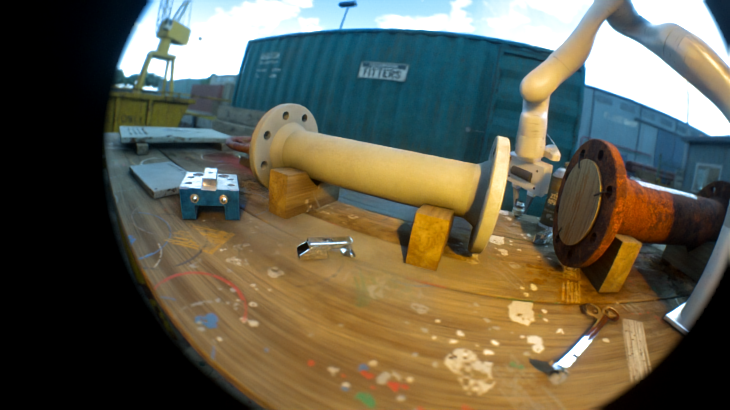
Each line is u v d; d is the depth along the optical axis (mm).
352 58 3200
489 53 2817
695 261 228
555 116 2612
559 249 346
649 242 269
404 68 3010
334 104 3264
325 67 3263
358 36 3168
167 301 85
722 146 2436
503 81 2733
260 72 3592
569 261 293
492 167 294
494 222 266
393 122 3115
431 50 2959
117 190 157
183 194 212
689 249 268
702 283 116
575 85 2518
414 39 2989
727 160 2234
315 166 368
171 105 1940
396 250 333
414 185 334
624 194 221
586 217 280
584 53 409
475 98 2857
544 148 540
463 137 2912
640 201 259
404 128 3069
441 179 329
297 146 377
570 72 446
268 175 379
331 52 3240
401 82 3068
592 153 315
